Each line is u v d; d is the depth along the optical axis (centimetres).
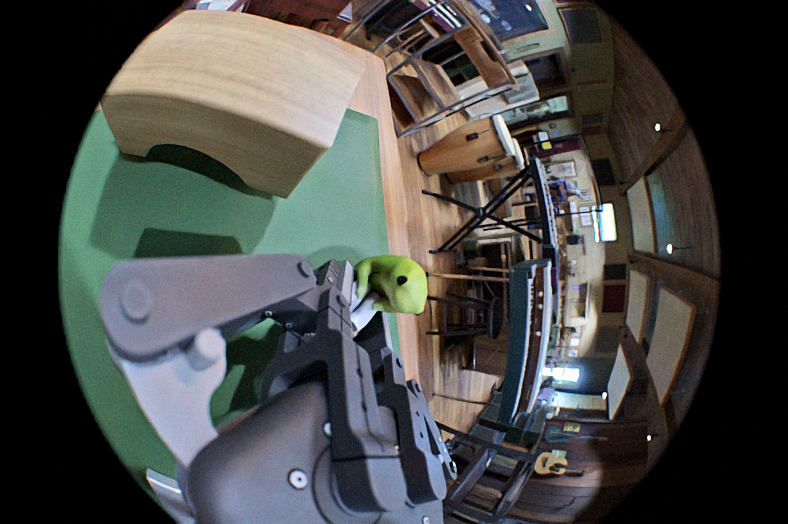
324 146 5.3
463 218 201.0
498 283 185.3
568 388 396.6
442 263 169.8
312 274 6.2
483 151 112.3
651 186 118.1
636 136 110.2
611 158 263.0
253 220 9.3
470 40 61.4
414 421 5.3
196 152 6.6
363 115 14.5
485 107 207.3
